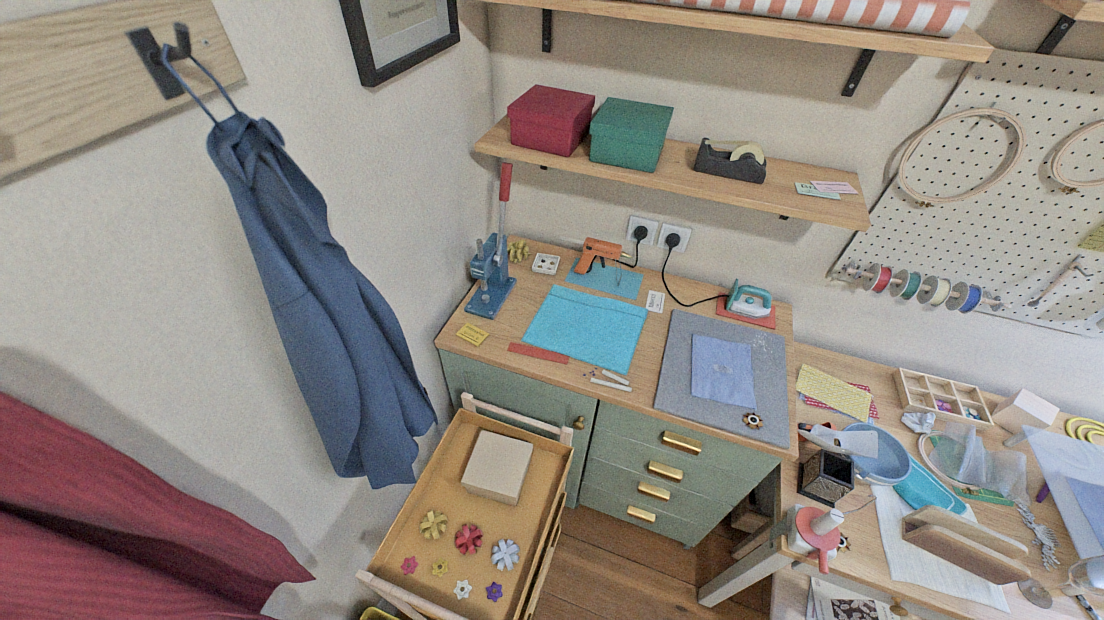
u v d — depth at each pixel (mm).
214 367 588
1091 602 873
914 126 874
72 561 379
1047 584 893
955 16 604
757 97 934
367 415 739
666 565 1573
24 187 371
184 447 578
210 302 557
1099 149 790
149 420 525
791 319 1200
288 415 745
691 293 1261
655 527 1521
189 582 625
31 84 347
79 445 391
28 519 387
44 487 363
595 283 1276
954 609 858
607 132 900
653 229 1242
